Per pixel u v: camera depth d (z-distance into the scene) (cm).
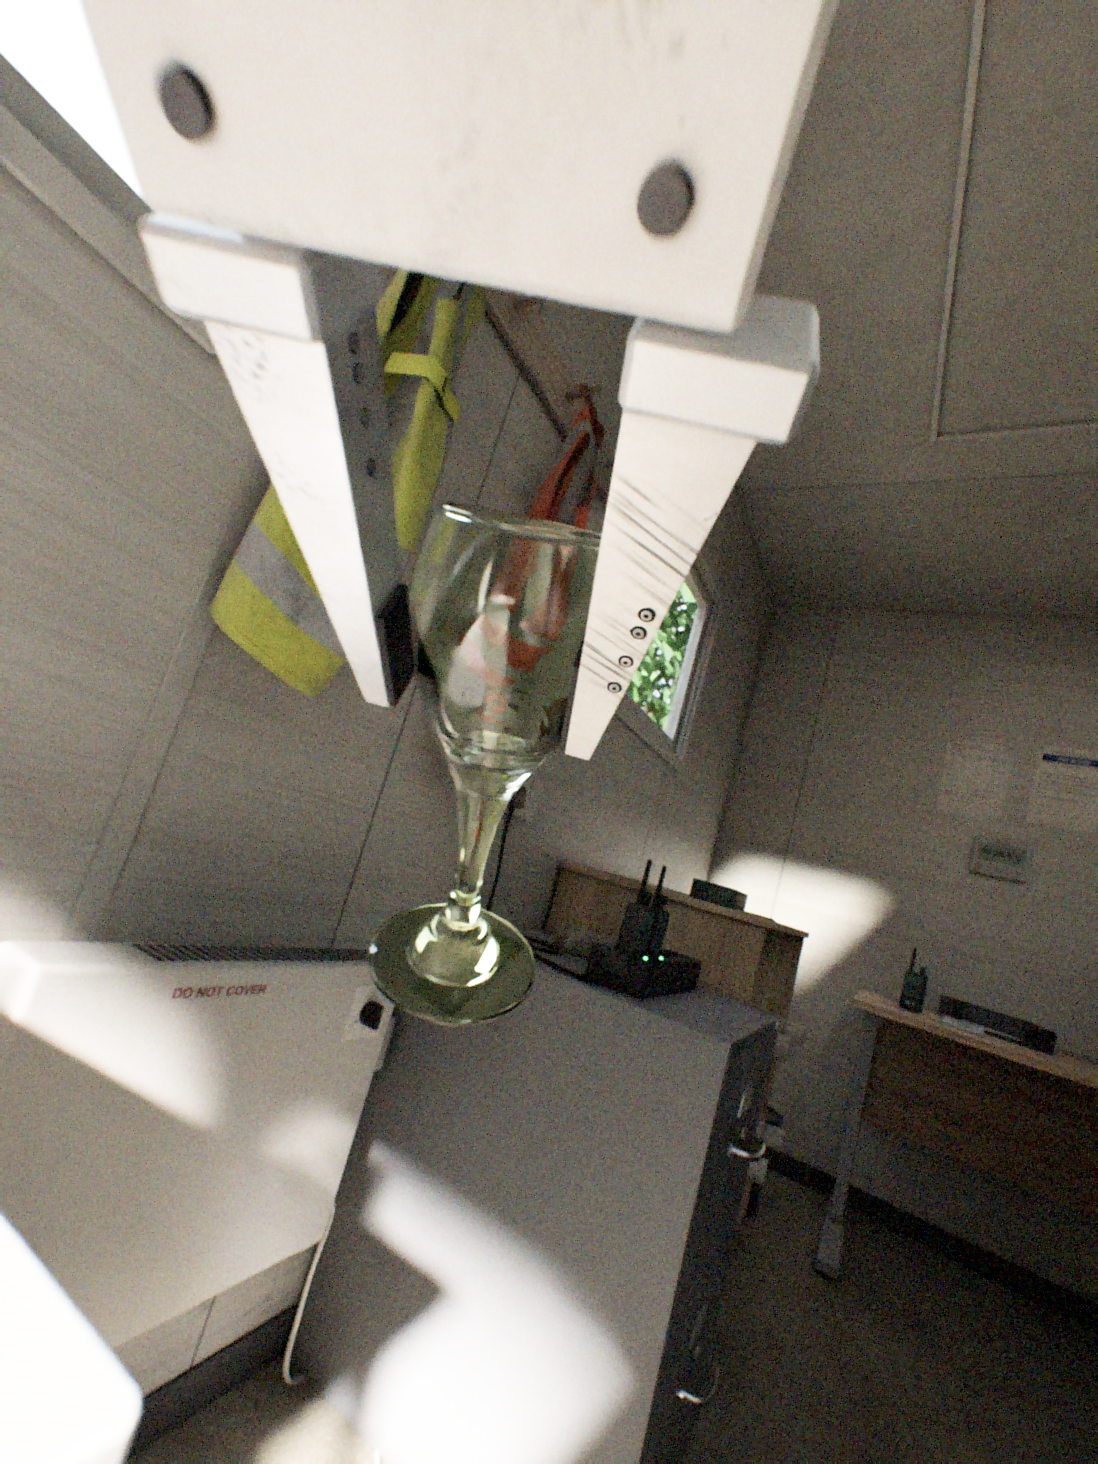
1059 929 218.0
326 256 10.1
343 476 12.6
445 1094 101.1
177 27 7.1
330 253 10.2
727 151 6.7
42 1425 12.3
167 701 70.0
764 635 290.7
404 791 105.2
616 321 137.1
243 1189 77.3
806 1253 182.7
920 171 121.1
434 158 7.3
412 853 109.5
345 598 15.2
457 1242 93.9
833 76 111.8
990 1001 221.0
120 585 64.5
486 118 7.0
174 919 75.1
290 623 71.7
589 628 14.0
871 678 267.5
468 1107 98.8
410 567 98.0
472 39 6.6
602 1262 84.4
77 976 57.4
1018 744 237.6
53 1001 56.1
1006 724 241.0
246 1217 78.5
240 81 7.3
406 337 81.1
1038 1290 197.6
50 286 56.4
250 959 74.2
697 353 9.2
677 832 230.6
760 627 282.3
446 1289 92.8
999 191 121.0
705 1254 94.4
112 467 62.3
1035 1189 191.6
